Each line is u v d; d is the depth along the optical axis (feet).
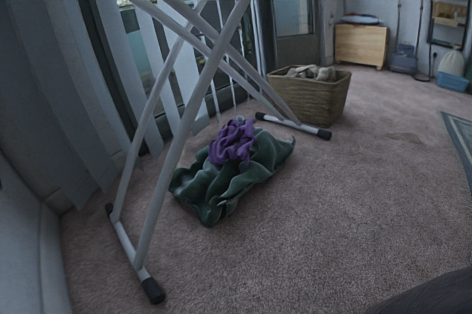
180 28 1.305
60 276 1.254
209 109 3.553
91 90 1.922
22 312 0.624
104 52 1.963
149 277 1.233
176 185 2.010
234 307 1.085
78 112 1.702
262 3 2.790
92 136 1.917
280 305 1.047
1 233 0.856
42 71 1.212
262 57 3.357
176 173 1.975
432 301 0.347
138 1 1.012
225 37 1.101
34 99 1.335
